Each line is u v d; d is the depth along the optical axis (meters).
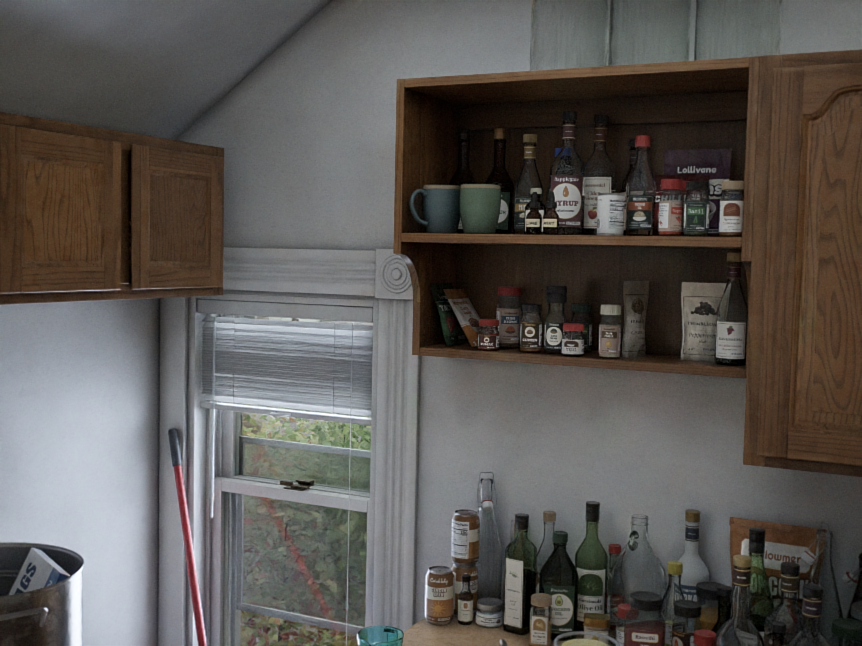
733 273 2.123
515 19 2.453
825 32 2.155
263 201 2.795
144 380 2.914
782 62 1.906
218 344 2.905
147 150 2.407
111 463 2.814
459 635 2.308
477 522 2.408
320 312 2.736
